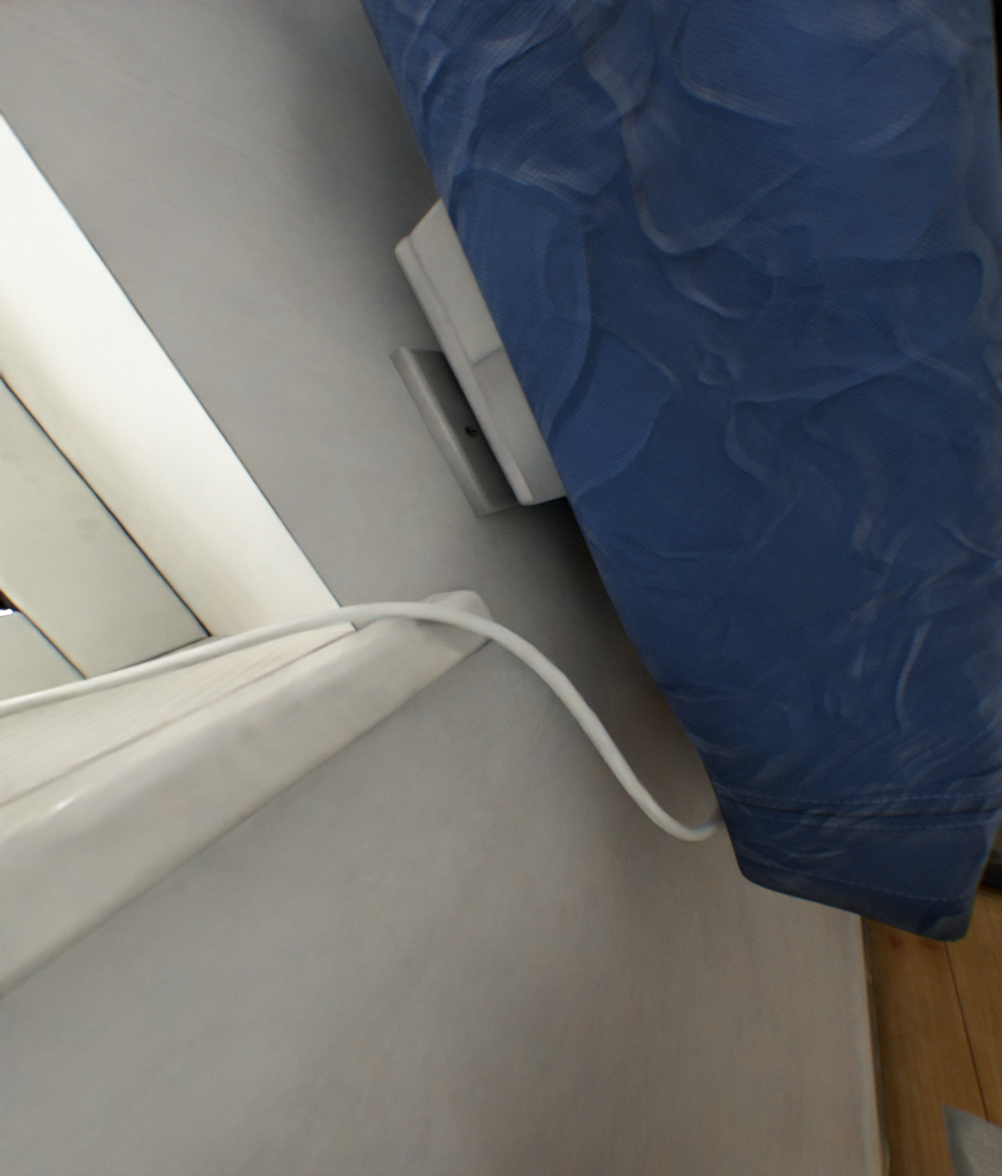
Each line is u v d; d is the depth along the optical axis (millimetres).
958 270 98
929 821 127
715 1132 217
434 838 127
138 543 213
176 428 116
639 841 217
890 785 126
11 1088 64
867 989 566
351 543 125
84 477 203
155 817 64
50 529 190
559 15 89
